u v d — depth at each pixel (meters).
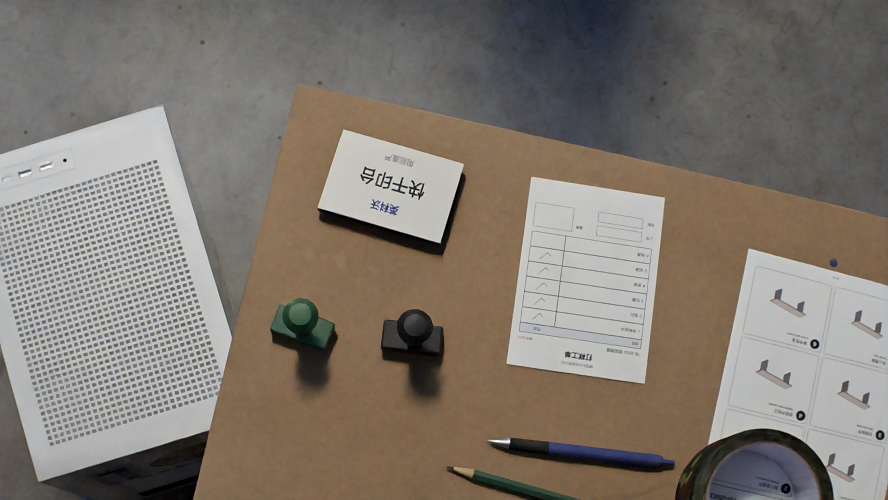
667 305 1.062
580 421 1.037
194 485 1.773
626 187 1.081
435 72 1.920
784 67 1.957
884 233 1.087
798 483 1.019
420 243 1.060
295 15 1.926
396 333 1.029
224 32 1.914
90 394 1.315
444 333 1.046
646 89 1.934
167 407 1.319
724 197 1.084
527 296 1.055
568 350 1.048
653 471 1.032
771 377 1.054
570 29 1.947
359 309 1.046
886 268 1.080
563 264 1.063
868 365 1.060
